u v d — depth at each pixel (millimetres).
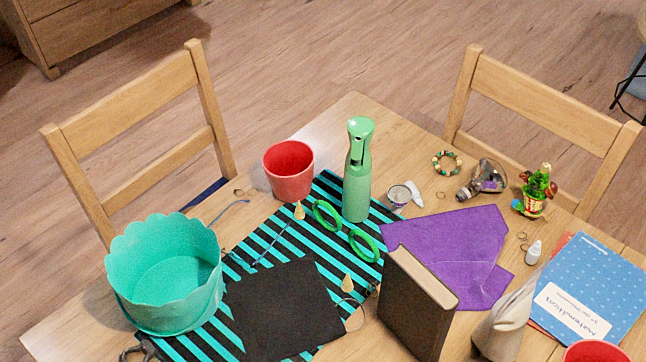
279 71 2663
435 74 2644
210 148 2335
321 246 1110
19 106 2508
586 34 2847
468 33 2856
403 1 3050
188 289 1045
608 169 1185
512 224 1147
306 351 969
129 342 984
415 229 1133
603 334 978
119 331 997
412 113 2470
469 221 1149
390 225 1139
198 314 966
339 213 1163
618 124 1134
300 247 1108
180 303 905
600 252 1088
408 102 2517
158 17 2958
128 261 1022
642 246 2012
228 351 969
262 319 1003
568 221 1151
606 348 882
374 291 1045
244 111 2482
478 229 1135
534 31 2866
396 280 881
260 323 998
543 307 1012
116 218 2101
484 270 1040
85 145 1190
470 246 1107
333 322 994
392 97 2539
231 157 1552
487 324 891
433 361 938
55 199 2161
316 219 1153
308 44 2800
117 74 2652
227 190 1208
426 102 2517
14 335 1798
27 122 2442
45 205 2142
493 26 2895
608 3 3031
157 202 2150
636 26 2005
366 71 2661
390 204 1181
